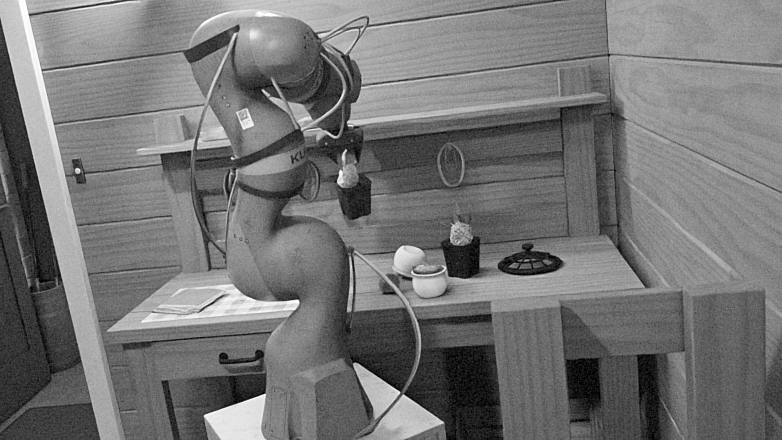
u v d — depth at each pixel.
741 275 1.162
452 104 2.171
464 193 2.232
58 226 2.367
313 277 1.389
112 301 2.449
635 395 1.778
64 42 2.252
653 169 1.683
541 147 2.122
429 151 2.160
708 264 1.331
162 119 2.204
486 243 2.217
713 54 1.195
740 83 1.087
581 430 2.219
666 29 1.461
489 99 2.156
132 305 2.445
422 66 2.154
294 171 1.334
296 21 1.250
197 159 2.297
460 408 2.237
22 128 3.948
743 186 1.116
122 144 2.312
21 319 3.634
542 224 2.177
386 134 2.214
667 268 1.641
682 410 1.628
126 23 2.217
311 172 2.182
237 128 1.297
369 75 2.177
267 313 1.836
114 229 2.385
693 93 1.323
